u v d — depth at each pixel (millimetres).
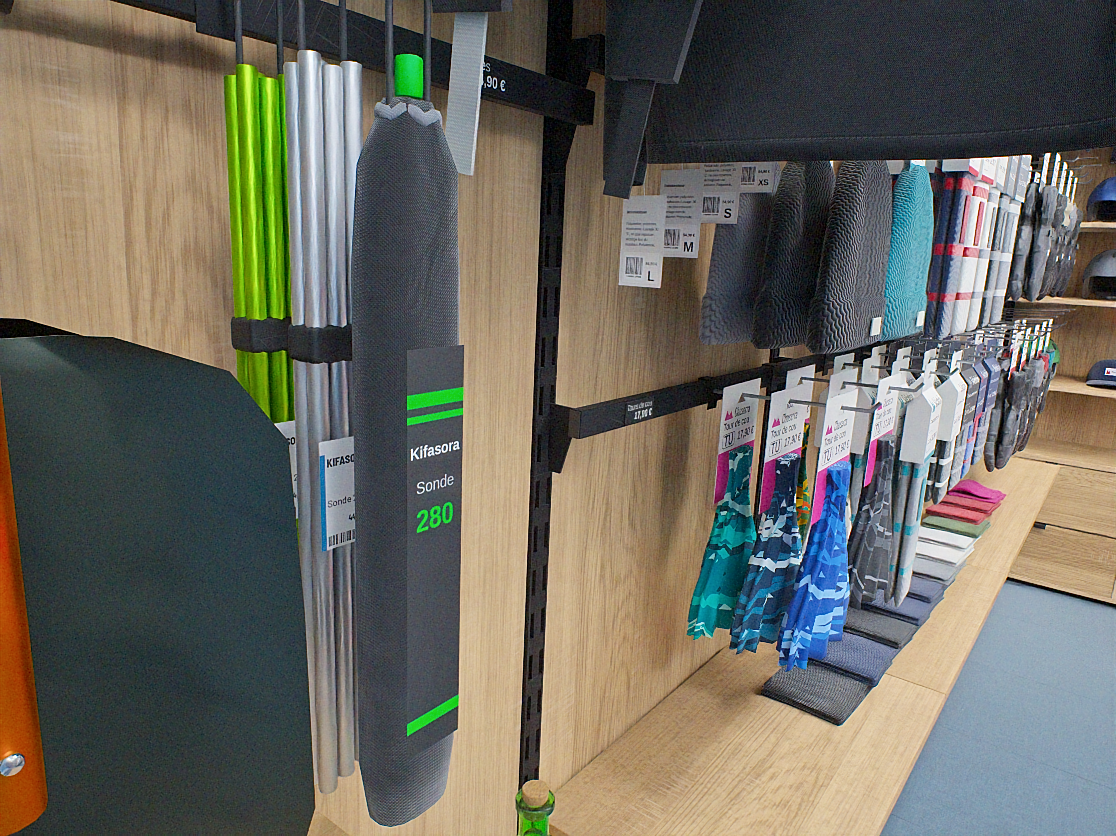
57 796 304
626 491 972
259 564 334
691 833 883
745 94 580
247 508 327
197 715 341
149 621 320
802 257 855
